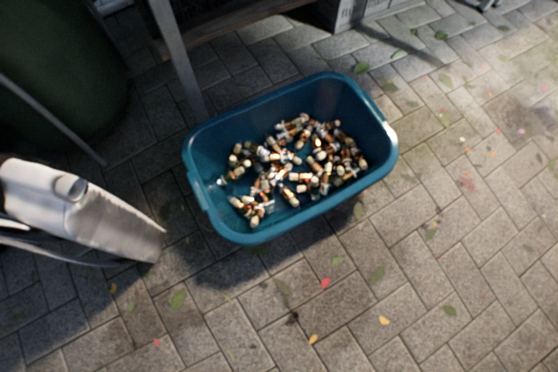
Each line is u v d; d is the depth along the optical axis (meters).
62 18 0.569
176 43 0.604
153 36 0.731
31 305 0.774
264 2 0.772
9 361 0.724
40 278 0.803
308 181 0.895
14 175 0.407
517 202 0.908
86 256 0.828
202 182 0.720
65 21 0.577
